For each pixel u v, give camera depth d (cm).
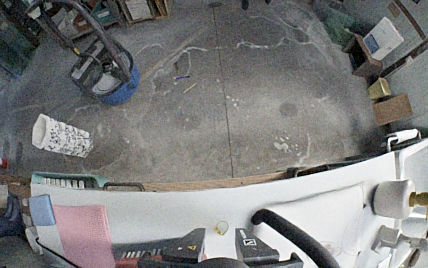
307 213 21.2
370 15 96.0
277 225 5.2
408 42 60.8
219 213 22.8
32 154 94.8
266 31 130.9
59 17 140.9
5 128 96.3
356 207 22.2
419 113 68.7
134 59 118.4
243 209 23.0
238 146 106.3
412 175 40.8
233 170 102.8
